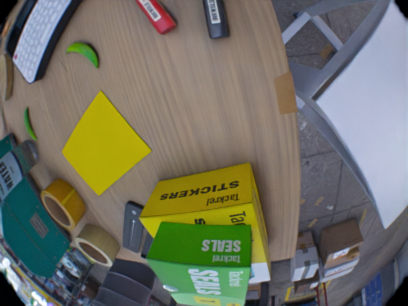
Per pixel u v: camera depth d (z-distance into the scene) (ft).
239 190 0.616
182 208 0.628
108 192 0.946
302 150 3.624
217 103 0.665
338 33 2.460
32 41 0.502
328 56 2.730
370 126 0.498
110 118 0.743
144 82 0.664
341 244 3.719
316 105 0.539
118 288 5.190
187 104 0.681
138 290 5.554
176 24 0.558
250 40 0.553
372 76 0.422
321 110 0.520
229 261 0.466
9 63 0.622
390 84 0.407
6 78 0.637
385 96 0.434
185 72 0.632
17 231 0.753
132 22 0.563
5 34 0.507
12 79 0.714
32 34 0.488
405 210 3.878
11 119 0.879
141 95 0.688
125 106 0.716
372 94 0.449
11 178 0.660
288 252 0.977
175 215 0.610
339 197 3.990
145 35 0.584
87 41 0.605
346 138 0.537
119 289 5.166
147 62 0.630
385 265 5.923
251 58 0.580
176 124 0.721
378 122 0.483
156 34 0.580
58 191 0.899
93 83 0.687
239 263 0.455
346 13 2.183
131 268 6.183
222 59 0.596
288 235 0.907
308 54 2.807
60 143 0.861
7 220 0.680
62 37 0.596
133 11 0.542
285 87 0.602
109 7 0.534
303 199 4.142
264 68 0.588
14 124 0.892
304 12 1.962
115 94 0.698
